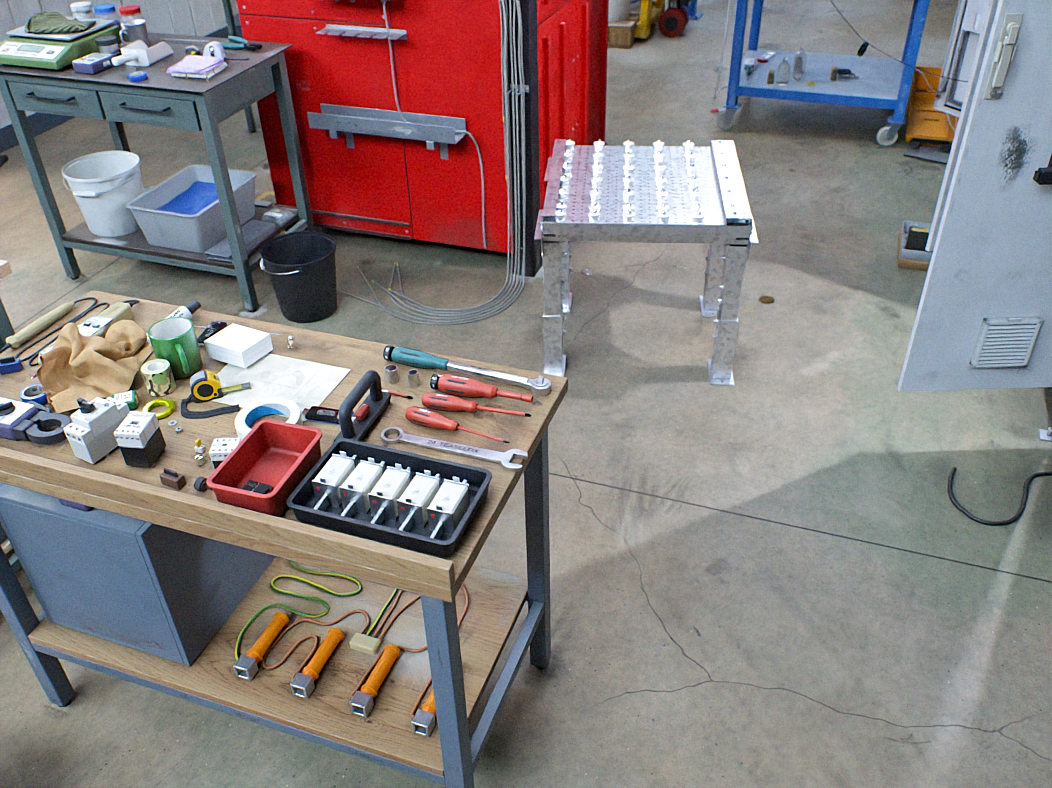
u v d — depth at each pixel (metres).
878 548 2.452
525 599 2.020
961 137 3.084
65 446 1.603
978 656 2.167
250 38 3.507
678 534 2.513
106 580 1.796
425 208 3.673
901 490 2.630
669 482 2.683
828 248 3.812
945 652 2.179
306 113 3.611
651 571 2.407
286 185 3.843
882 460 2.737
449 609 1.422
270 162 3.804
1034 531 2.488
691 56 5.965
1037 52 2.100
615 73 5.724
